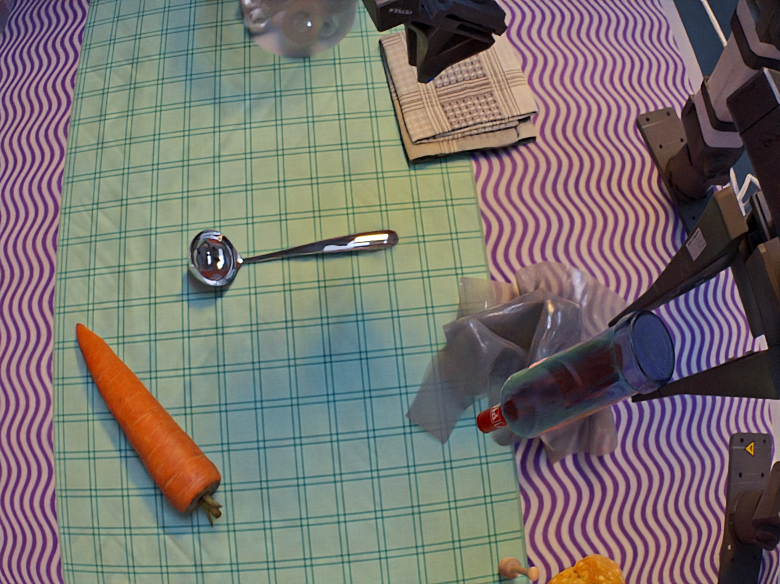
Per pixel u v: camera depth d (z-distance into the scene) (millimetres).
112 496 673
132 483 679
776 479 589
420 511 689
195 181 785
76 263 747
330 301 750
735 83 577
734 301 779
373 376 728
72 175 780
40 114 806
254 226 772
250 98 822
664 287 315
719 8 2095
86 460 682
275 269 758
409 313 751
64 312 729
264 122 813
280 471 693
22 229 757
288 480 691
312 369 727
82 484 673
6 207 764
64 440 686
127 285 743
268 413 710
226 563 661
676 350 756
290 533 675
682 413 733
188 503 627
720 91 612
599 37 885
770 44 489
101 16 856
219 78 829
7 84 820
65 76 825
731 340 763
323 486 691
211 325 735
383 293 756
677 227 804
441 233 781
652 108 855
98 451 686
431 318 751
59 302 732
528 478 705
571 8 898
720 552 685
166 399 708
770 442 716
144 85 822
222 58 839
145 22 854
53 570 641
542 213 797
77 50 838
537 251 782
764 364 246
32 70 827
